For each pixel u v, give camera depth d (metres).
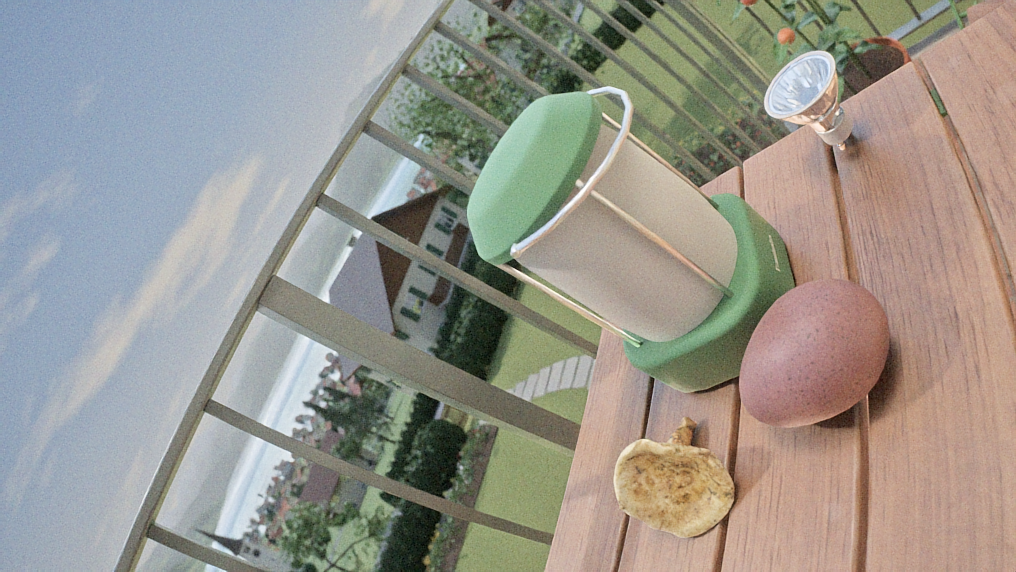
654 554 0.244
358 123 0.486
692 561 0.221
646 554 0.249
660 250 0.220
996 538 0.108
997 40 0.172
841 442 0.184
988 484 0.119
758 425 0.231
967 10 0.425
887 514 0.149
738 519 0.211
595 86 0.751
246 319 0.374
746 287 0.224
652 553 0.246
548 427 0.483
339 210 0.460
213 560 0.309
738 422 0.250
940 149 0.192
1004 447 0.120
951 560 0.118
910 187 0.203
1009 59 0.164
